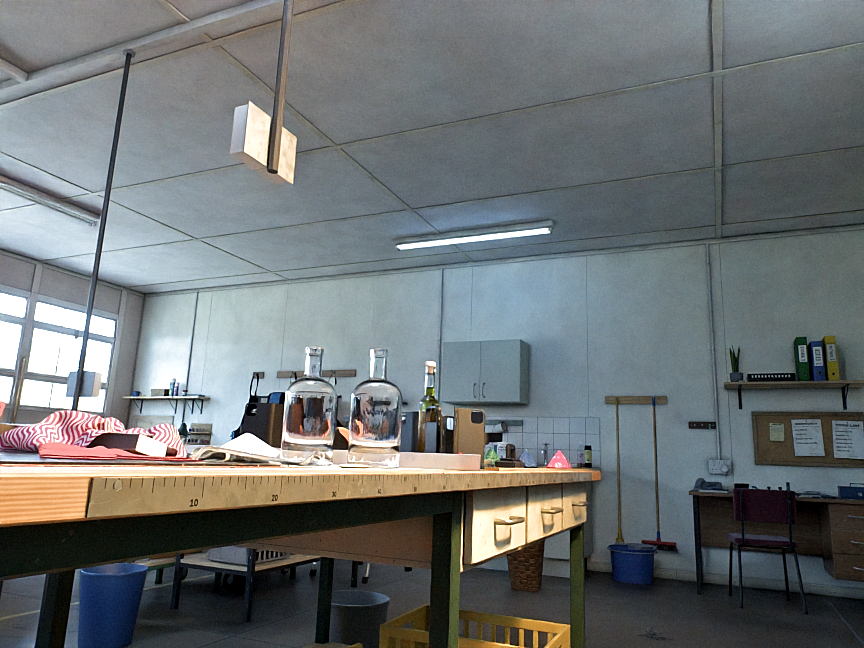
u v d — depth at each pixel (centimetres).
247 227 601.2
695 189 481.9
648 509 558.4
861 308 523.5
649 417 573.7
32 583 425.6
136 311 861.7
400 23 310.8
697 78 343.7
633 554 514.1
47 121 418.5
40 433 96.9
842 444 508.3
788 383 507.8
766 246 563.0
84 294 791.4
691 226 555.6
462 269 682.4
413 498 95.3
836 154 421.0
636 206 517.6
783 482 520.8
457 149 434.5
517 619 204.3
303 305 760.1
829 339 503.4
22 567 41.8
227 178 495.0
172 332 839.8
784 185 469.4
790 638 360.7
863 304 523.5
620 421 583.3
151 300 868.5
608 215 538.4
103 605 292.2
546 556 531.4
